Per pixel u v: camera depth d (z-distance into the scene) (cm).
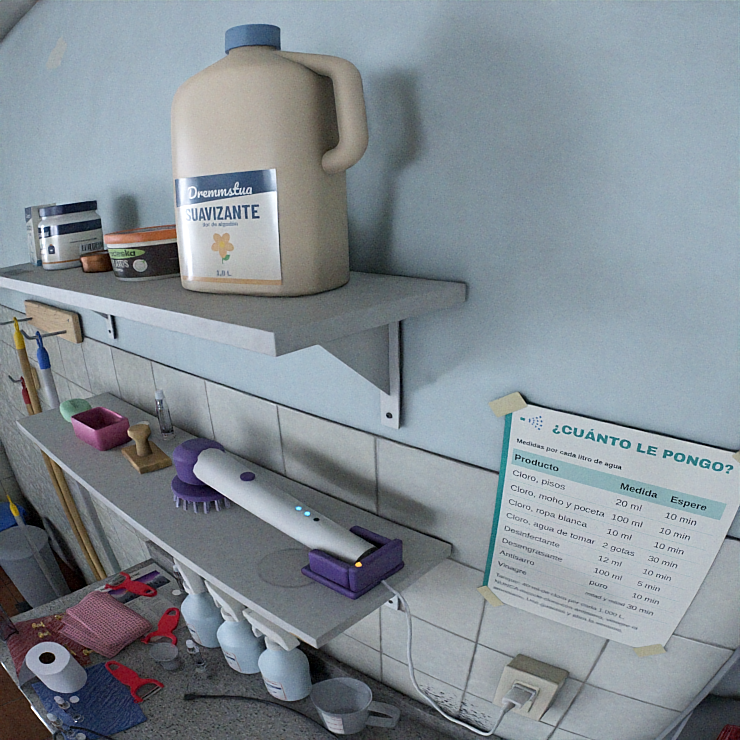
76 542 187.1
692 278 35.1
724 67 27.0
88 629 94.2
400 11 40.5
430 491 58.1
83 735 64.4
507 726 64.6
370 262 53.4
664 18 27.8
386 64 43.9
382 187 49.5
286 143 37.5
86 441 82.2
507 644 58.7
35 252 76.9
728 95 27.9
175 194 43.9
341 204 43.0
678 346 37.5
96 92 77.0
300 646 89.7
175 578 115.6
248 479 59.7
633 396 41.2
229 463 62.3
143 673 85.4
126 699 77.6
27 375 123.4
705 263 34.1
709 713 38.0
